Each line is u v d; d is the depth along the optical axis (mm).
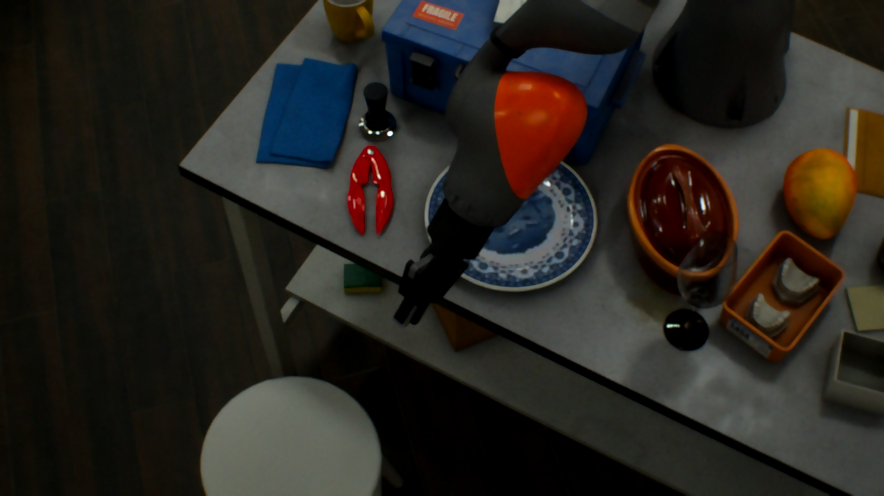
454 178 1396
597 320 1682
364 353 2594
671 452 2194
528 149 1344
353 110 1900
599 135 1839
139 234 2768
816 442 1571
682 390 1619
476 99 1367
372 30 1899
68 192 2837
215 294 2676
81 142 2926
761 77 1830
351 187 1800
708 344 1660
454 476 2430
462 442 2474
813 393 1615
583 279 1722
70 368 2560
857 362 1639
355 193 1792
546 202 1786
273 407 1915
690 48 1833
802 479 1560
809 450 1564
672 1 2050
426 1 1816
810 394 1614
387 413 2512
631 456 2190
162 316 2641
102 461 2434
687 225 1645
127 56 3094
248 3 3205
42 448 2447
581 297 1704
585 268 1732
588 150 1802
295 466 1858
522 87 1343
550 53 1756
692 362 1644
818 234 1713
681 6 2043
